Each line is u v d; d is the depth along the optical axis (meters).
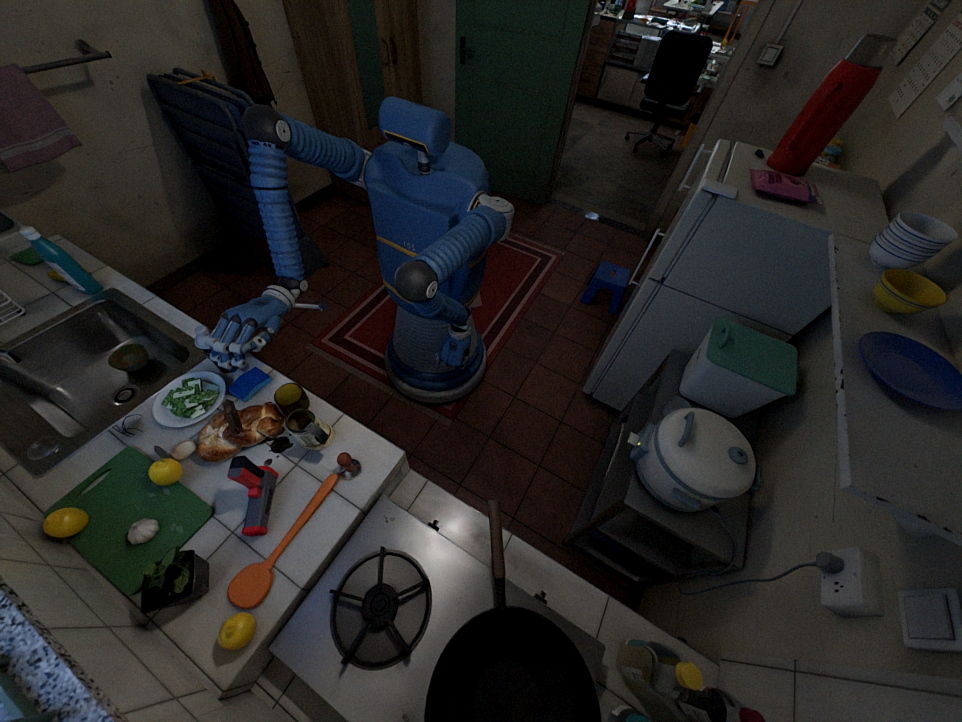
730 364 1.082
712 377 1.145
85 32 1.625
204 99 1.689
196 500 0.889
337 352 2.168
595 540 1.557
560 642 0.720
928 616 0.544
